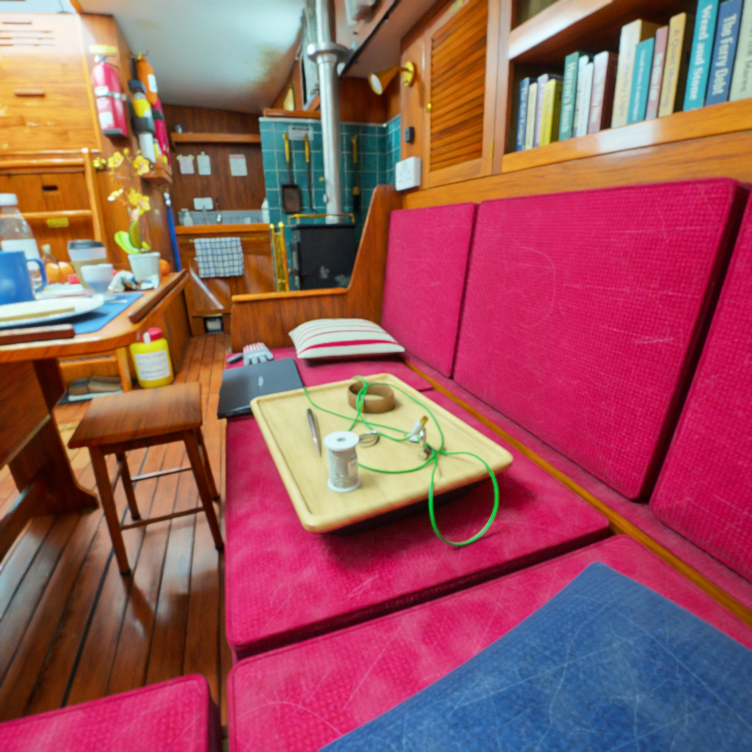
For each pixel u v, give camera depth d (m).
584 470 0.689
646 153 0.596
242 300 1.398
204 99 3.173
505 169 0.911
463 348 1.029
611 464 0.626
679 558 0.500
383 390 0.827
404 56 1.292
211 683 0.780
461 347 1.040
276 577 0.493
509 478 0.674
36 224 2.041
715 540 0.482
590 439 0.660
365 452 0.636
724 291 0.467
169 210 2.958
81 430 0.930
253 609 0.454
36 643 0.850
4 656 0.816
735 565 0.462
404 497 0.511
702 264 0.489
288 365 1.181
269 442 0.649
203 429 1.837
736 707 0.238
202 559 1.097
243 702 0.361
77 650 0.840
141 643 0.860
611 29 0.694
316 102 1.998
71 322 0.534
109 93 1.869
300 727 0.335
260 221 3.687
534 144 0.863
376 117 1.728
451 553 0.530
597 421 0.643
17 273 0.629
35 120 1.901
